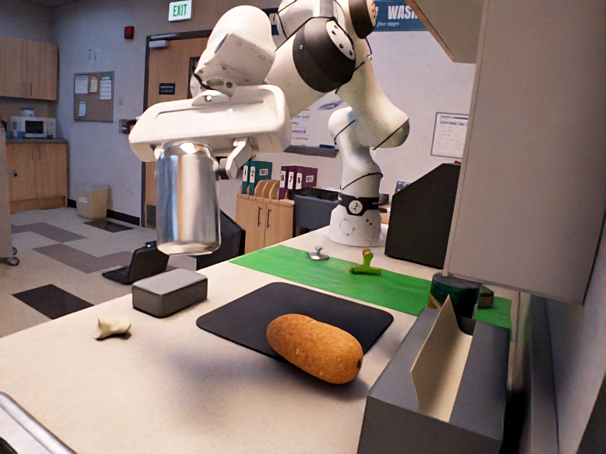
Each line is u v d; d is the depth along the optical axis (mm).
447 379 407
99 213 4828
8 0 4596
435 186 989
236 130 453
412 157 3081
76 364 479
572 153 296
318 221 2679
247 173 3482
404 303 774
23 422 365
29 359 474
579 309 319
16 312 2371
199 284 687
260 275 858
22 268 3072
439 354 417
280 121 445
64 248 3660
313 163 3501
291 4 707
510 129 315
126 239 4141
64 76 5097
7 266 3074
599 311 254
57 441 349
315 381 501
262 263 932
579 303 310
